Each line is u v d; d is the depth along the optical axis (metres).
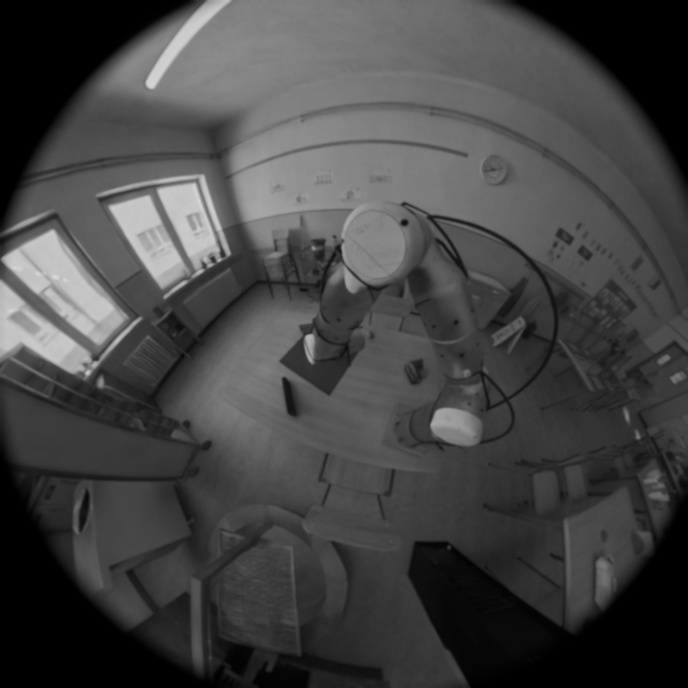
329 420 0.601
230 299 2.322
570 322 1.412
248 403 0.618
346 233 0.145
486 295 1.579
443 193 1.176
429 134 0.719
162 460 0.454
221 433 1.034
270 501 0.731
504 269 1.527
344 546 0.547
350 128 0.827
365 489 0.590
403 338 0.929
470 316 0.194
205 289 1.731
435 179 1.085
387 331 0.968
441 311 0.201
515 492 0.603
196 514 0.477
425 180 1.131
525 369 1.532
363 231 0.134
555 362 1.567
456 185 1.050
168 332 1.302
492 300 1.591
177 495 0.515
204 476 0.725
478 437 0.197
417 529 0.607
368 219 0.122
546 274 1.206
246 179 1.343
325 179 1.354
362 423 0.595
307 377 0.738
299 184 1.429
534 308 1.642
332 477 0.632
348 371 0.770
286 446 1.063
